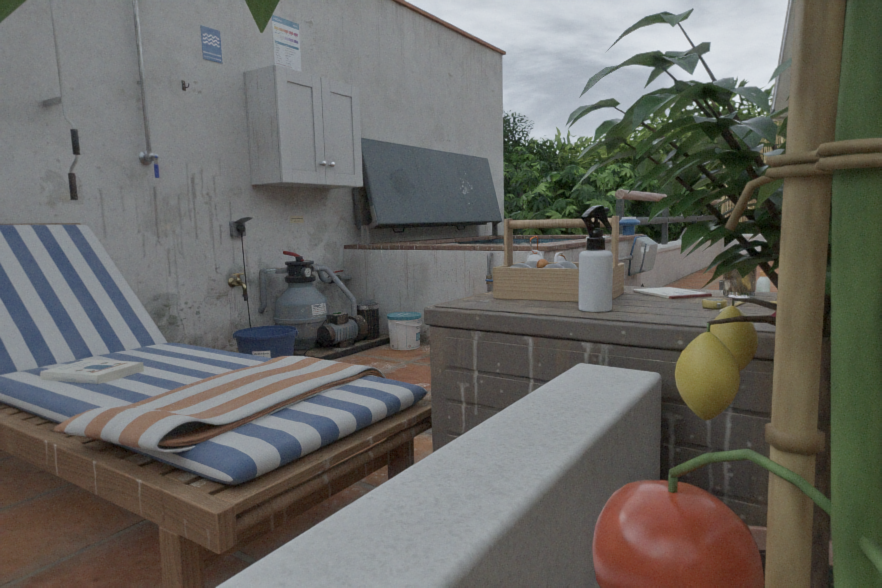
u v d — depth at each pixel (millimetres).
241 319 3283
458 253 3425
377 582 424
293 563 451
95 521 1521
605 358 1064
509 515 517
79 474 1153
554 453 648
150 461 1114
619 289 1355
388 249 3724
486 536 484
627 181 7576
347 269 3944
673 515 191
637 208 7644
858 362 135
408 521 509
